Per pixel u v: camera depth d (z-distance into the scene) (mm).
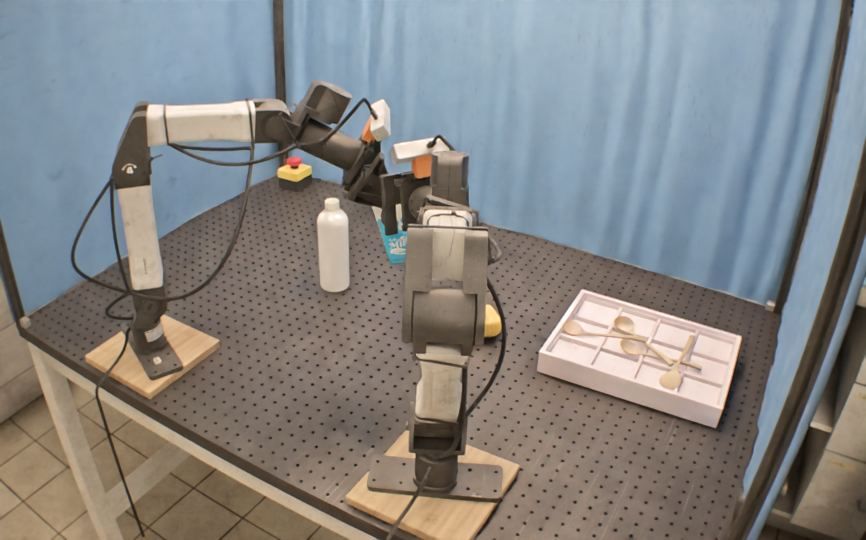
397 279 1617
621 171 1619
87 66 1405
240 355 1362
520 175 1756
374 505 1038
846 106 996
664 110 1505
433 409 963
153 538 1927
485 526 1030
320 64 1900
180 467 2184
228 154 1895
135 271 1223
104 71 1451
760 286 1562
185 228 1802
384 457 1111
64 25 1309
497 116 1720
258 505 2075
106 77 1462
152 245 1213
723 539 997
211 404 1237
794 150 1390
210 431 1178
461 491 1054
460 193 1065
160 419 1221
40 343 1375
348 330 1446
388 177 1163
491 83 1689
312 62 1910
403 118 1850
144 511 2012
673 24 1406
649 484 1102
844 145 932
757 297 1577
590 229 1731
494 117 1728
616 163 1613
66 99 1379
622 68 1511
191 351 1337
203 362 1337
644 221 1648
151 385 1244
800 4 1249
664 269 1670
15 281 1363
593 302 1505
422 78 1773
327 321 1470
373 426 1210
